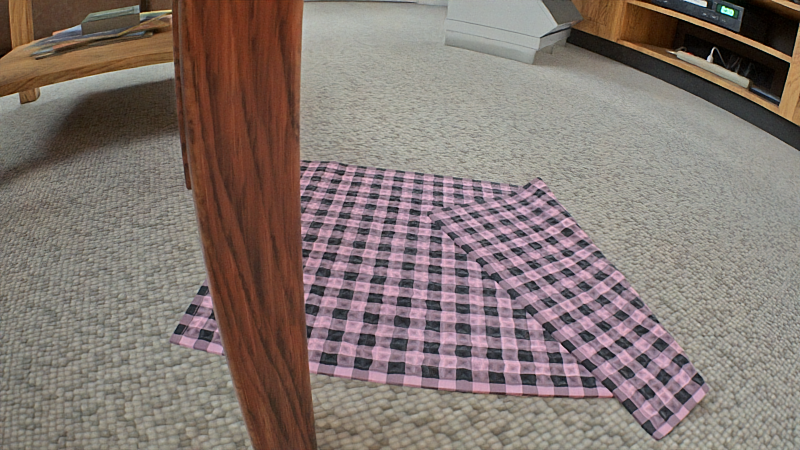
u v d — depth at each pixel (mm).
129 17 611
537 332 341
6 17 861
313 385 283
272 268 156
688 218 538
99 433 217
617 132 802
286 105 129
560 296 375
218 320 159
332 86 840
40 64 481
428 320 343
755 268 449
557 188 564
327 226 436
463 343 326
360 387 287
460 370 303
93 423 222
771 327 358
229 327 160
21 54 565
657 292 398
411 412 274
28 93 710
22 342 257
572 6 1593
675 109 1074
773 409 269
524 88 978
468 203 495
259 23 112
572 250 434
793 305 390
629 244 468
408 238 433
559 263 416
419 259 407
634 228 499
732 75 1242
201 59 110
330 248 407
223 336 162
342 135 637
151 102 717
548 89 1003
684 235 498
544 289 382
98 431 218
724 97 1230
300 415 206
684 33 1641
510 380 298
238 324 161
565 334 336
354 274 381
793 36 1185
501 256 417
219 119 121
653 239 482
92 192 449
